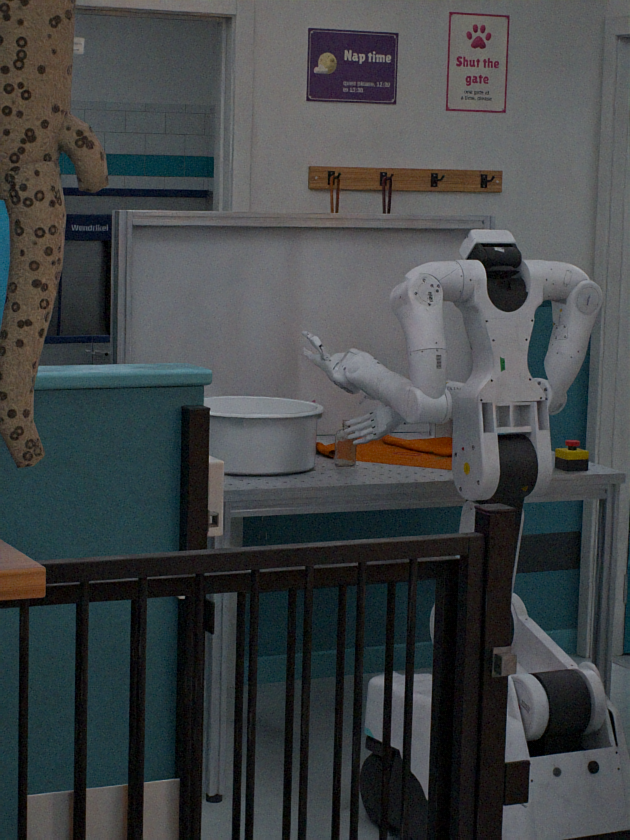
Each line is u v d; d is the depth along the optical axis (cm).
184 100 952.5
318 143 617.6
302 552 252.9
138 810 248.7
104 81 934.5
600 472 550.3
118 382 353.4
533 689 463.5
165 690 366.5
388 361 614.7
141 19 938.2
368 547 256.8
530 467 484.0
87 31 927.8
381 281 609.9
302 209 618.2
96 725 361.5
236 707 258.8
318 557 253.9
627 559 678.9
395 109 627.3
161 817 258.3
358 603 258.4
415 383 469.3
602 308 660.8
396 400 477.2
